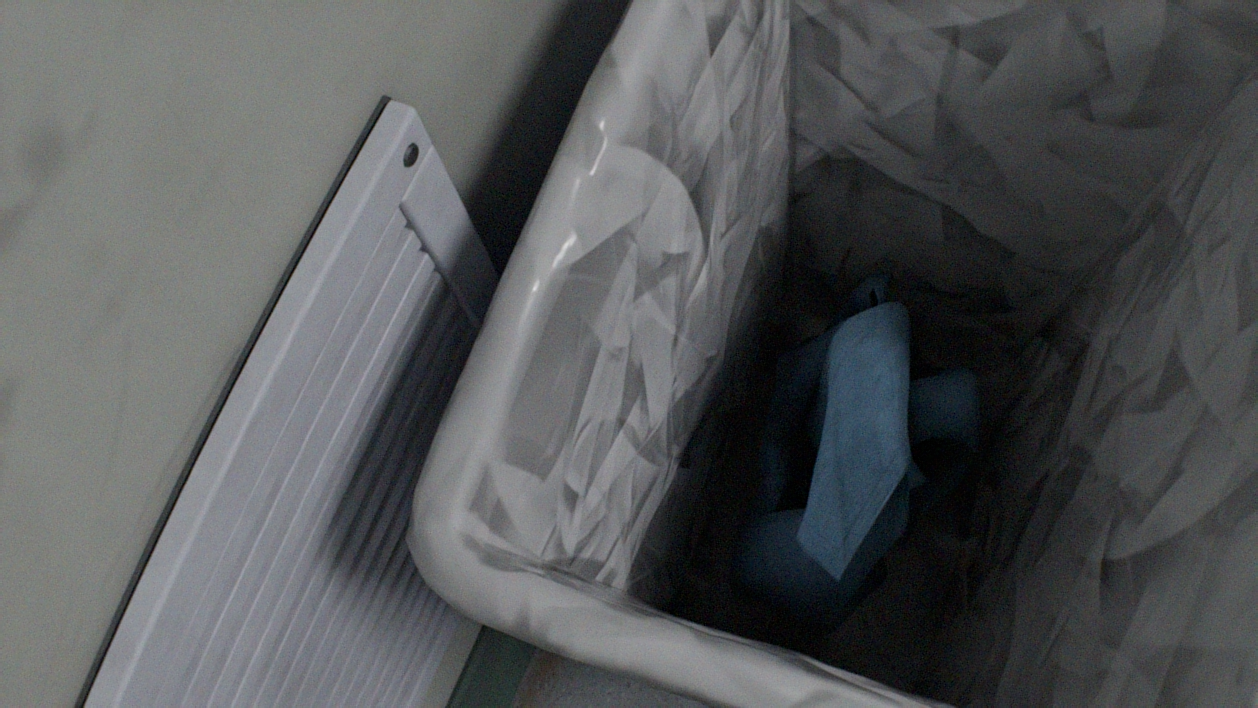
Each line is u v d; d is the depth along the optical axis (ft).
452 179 1.286
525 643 2.478
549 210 1.136
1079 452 1.758
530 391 1.143
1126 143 1.691
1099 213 1.893
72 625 0.858
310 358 1.032
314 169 0.987
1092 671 1.347
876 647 2.389
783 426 2.284
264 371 0.975
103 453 0.830
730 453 2.477
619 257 1.285
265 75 0.857
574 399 1.280
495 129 1.349
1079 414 1.817
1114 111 1.638
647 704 2.438
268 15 0.827
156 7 0.700
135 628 0.912
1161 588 1.227
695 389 1.898
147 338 0.837
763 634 2.396
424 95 1.137
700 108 1.413
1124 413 1.590
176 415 0.915
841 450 1.601
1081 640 1.430
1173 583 1.199
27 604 0.789
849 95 1.872
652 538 1.933
